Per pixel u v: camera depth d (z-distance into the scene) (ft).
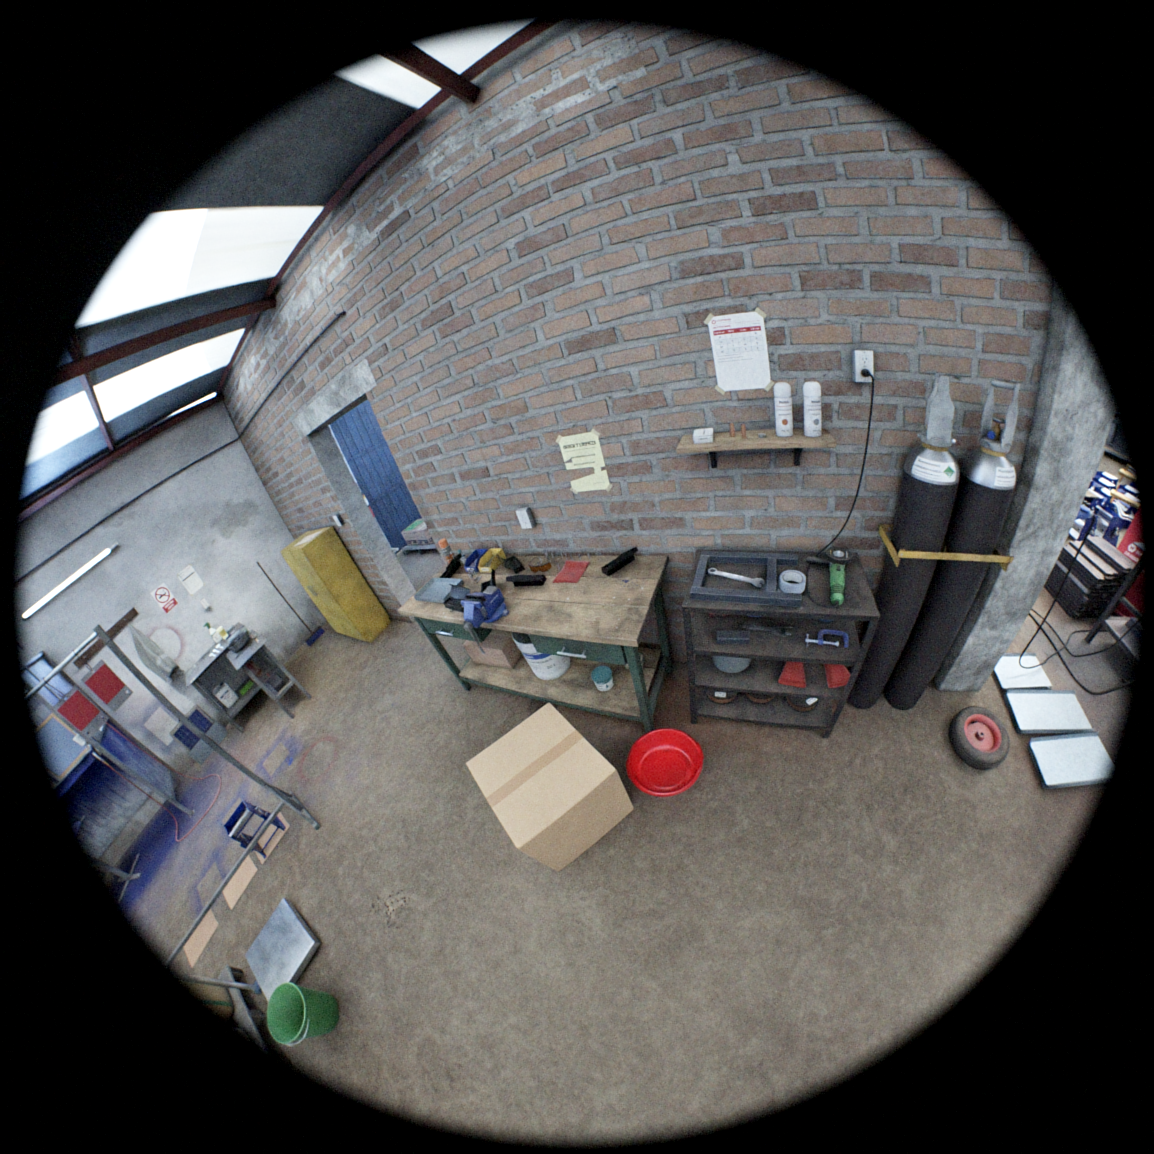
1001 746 3.129
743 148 1.924
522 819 3.982
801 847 3.847
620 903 3.988
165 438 7.001
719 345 3.642
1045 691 3.268
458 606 6.256
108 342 2.430
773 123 1.596
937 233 1.607
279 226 3.880
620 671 7.004
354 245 4.010
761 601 4.188
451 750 7.093
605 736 6.568
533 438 5.547
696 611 4.571
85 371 2.197
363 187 3.212
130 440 5.722
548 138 2.399
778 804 4.526
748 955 2.870
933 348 2.420
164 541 7.504
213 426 8.611
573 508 6.133
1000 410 2.302
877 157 1.401
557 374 4.692
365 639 11.345
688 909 3.670
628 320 3.866
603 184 2.720
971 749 3.413
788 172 1.937
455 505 7.240
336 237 3.937
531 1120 1.470
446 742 7.304
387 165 2.909
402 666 9.983
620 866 4.476
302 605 12.940
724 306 3.311
